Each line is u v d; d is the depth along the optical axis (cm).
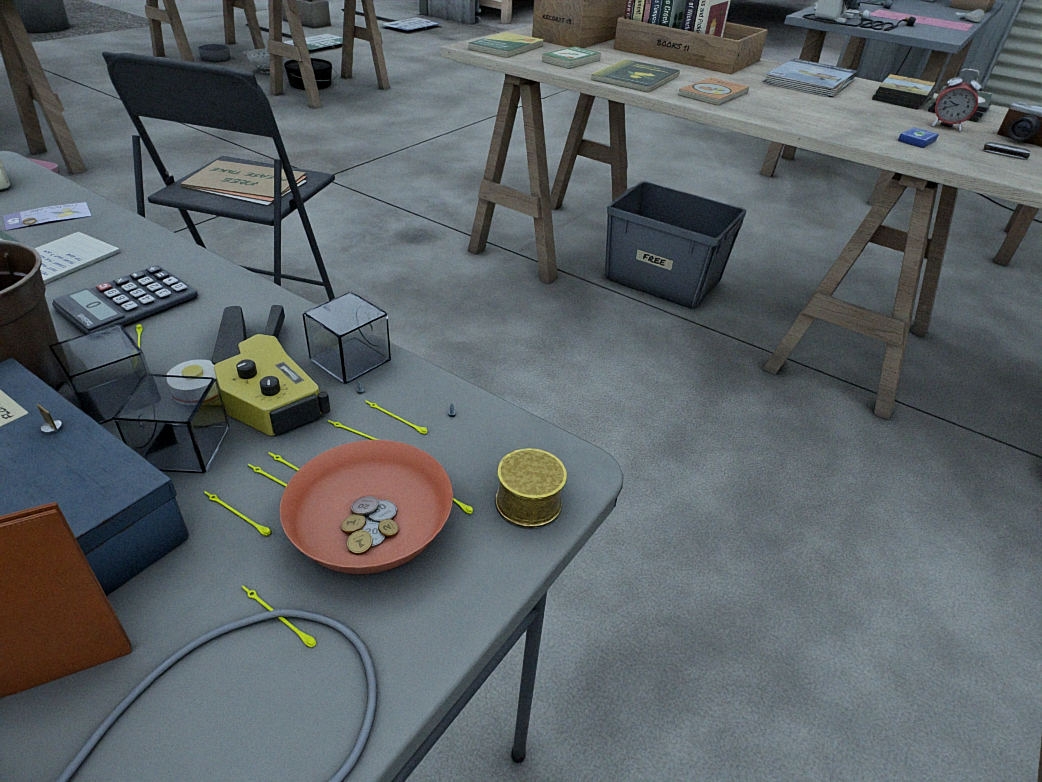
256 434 81.5
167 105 181.9
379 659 60.2
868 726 133.6
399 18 623.0
